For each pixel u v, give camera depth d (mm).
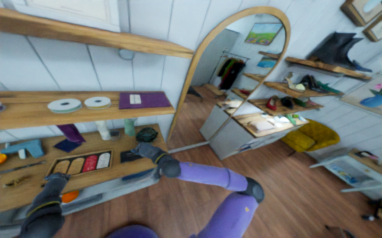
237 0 452
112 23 295
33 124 334
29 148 552
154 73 570
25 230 263
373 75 1469
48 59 392
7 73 383
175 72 608
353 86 1607
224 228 302
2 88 409
